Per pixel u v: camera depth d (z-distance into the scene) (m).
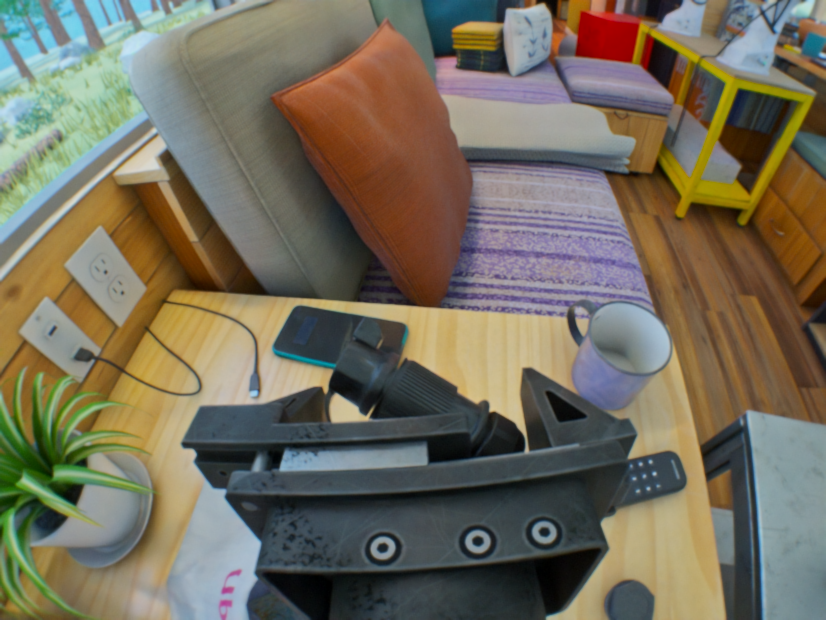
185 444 0.101
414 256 0.536
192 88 0.303
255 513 0.090
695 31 1.394
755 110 1.607
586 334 0.343
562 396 0.139
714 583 0.237
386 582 0.072
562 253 0.714
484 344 0.424
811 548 0.266
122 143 0.409
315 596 0.103
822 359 0.950
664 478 0.293
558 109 1.037
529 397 0.147
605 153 0.874
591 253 0.711
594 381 0.338
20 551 0.146
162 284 0.499
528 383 0.148
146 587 0.262
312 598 0.100
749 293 1.186
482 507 0.082
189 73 0.293
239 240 0.452
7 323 0.271
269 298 0.492
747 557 0.296
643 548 0.269
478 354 0.417
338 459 0.096
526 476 0.084
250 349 0.439
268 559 0.073
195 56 0.291
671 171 1.505
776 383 0.941
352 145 0.424
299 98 0.375
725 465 0.424
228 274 0.530
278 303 0.485
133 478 0.328
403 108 0.517
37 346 0.301
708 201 1.374
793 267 1.154
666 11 1.975
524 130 0.905
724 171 1.378
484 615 0.064
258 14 0.369
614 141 0.863
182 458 0.349
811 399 0.886
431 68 1.256
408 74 0.538
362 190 0.459
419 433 0.099
